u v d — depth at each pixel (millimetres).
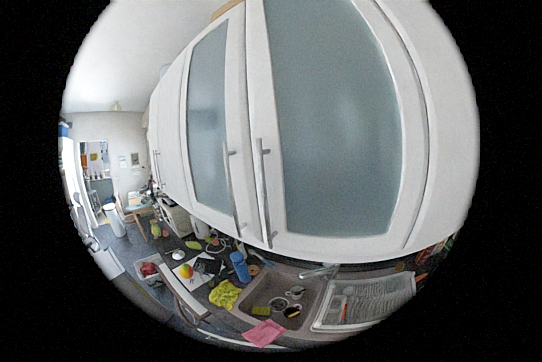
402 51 124
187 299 233
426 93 112
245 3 314
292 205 275
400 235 135
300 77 252
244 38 315
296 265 581
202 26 768
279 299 384
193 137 453
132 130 2092
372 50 168
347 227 213
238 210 347
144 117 1994
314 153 249
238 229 302
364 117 198
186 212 917
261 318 230
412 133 140
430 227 83
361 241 186
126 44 460
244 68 316
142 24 395
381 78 170
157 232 705
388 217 167
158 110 712
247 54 308
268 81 278
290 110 268
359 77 193
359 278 317
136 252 799
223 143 300
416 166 135
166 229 862
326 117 233
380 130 183
